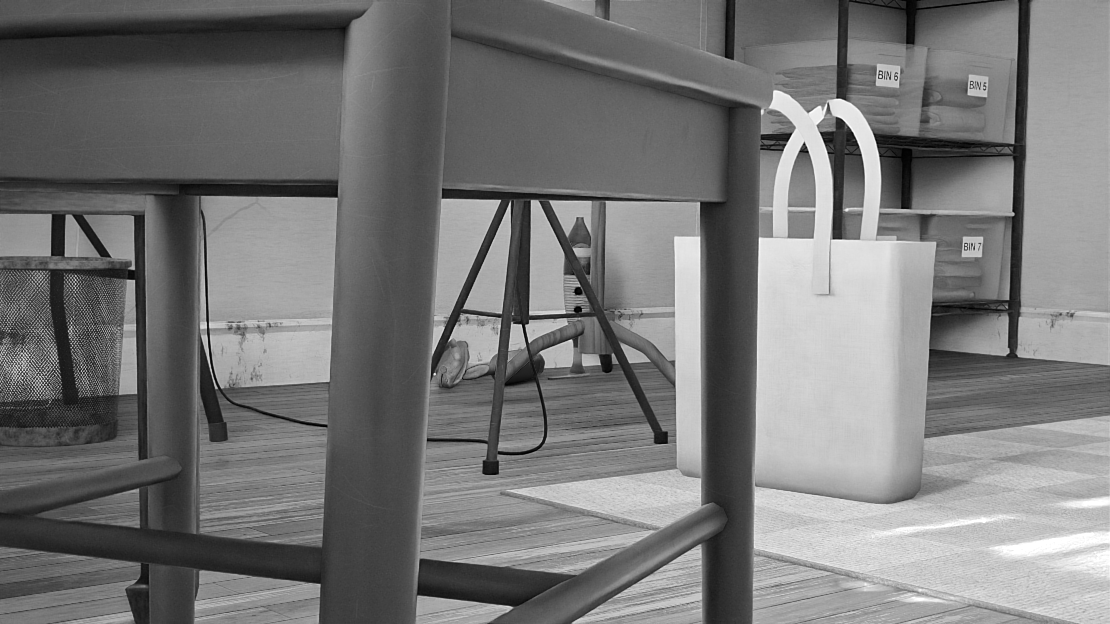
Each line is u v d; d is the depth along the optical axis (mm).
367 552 517
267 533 1825
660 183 775
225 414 2891
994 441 2663
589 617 1466
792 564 1708
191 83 561
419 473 527
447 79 537
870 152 2169
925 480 2246
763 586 1603
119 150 574
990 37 4521
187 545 783
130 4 556
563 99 653
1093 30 4272
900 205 4764
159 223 1029
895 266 2015
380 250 518
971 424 2932
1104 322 4252
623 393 3352
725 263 888
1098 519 1969
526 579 716
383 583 518
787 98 2075
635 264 4077
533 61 623
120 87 572
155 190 1004
